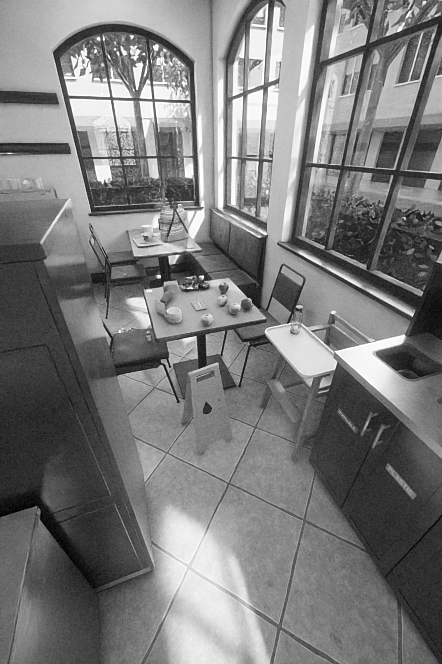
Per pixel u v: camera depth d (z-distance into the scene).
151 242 3.343
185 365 2.552
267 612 1.219
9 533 0.719
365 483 1.259
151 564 1.261
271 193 2.577
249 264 3.093
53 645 0.744
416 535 1.041
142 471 1.621
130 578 1.260
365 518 1.311
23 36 2.728
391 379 1.103
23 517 0.750
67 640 0.828
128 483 0.984
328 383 1.624
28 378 0.594
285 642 1.145
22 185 3.039
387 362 1.405
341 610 1.224
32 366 0.583
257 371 2.519
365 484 1.261
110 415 0.879
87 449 0.758
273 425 2.033
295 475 1.725
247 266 3.151
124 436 1.120
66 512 0.870
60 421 0.680
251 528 1.487
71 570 0.953
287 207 2.412
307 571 1.336
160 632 1.170
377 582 1.302
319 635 1.162
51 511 0.844
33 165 3.250
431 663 1.098
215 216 3.979
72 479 0.801
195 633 1.167
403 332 1.544
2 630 0.575
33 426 0.662
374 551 1.292
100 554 1.068
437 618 1.024
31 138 3.125
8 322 0.522
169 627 1.182
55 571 0.836
